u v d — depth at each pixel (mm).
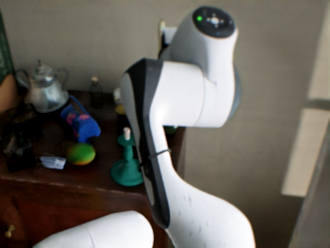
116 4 1393
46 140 1486
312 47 1338
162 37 882
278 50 1375
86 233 974
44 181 1375
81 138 1387
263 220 1929
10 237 1641
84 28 1480
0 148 1481
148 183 720
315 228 1043
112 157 1413
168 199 693
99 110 1557
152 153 705
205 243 671
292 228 1921
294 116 1531
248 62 1431
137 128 730
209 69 722
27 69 1650
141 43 1473
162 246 1478
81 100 1599
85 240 965
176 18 1382
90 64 1577
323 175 927
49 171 1399
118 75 1584
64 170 1396
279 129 1584
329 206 985
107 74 1591
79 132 1371
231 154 1717
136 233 982
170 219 696
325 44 1320
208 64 721
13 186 1434
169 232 718
